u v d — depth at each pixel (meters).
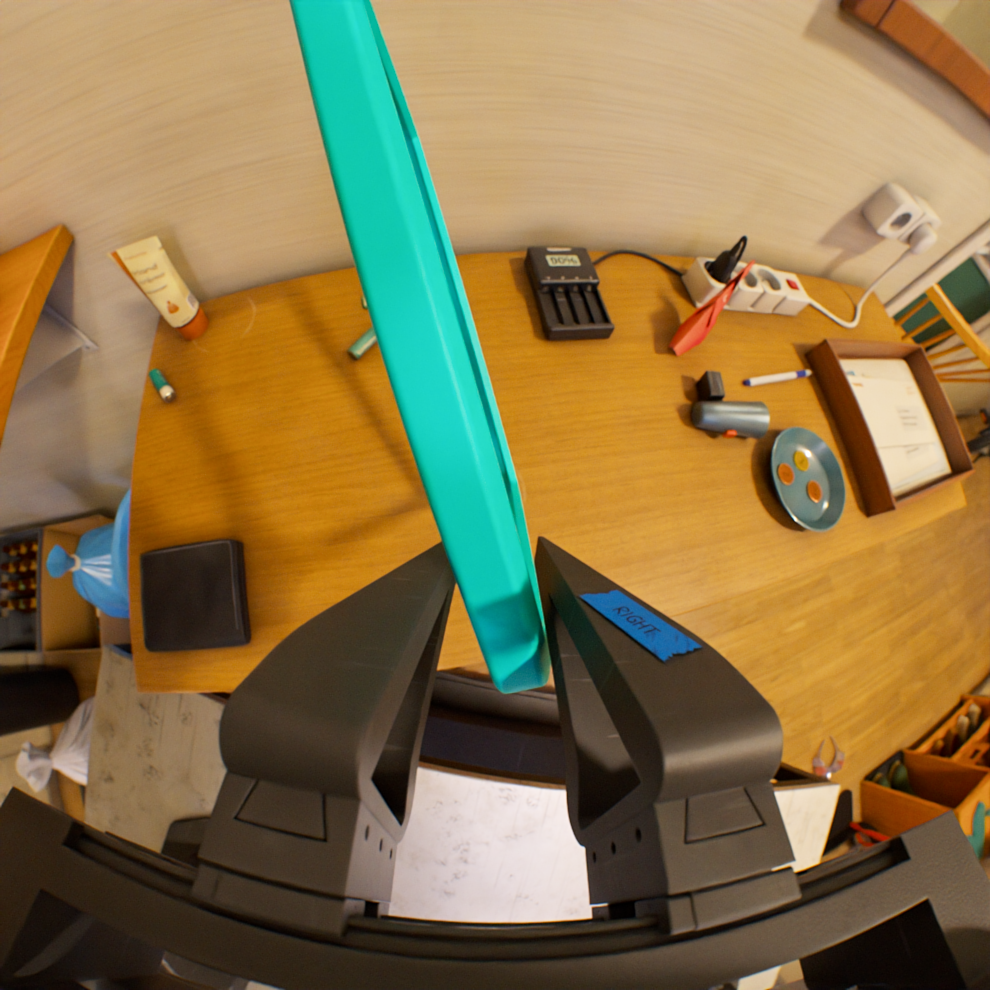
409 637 0.062
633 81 0.239
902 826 0.828
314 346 0.376
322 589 0.319
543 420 0.375
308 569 0.322
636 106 0.265
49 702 0.789
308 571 0.322
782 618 1.225
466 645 0.319
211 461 0.337
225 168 0.253
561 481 0.361
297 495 0.337
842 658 1.203
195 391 0.353
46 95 0.123
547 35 0.199
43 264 0.208
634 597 0.078
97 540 0.684
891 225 0.349
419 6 0.167
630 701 0.051
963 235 0.364
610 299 0.424
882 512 0.364
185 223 0.290
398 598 0.073
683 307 0.434
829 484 0.382
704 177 0.346
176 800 0.302
